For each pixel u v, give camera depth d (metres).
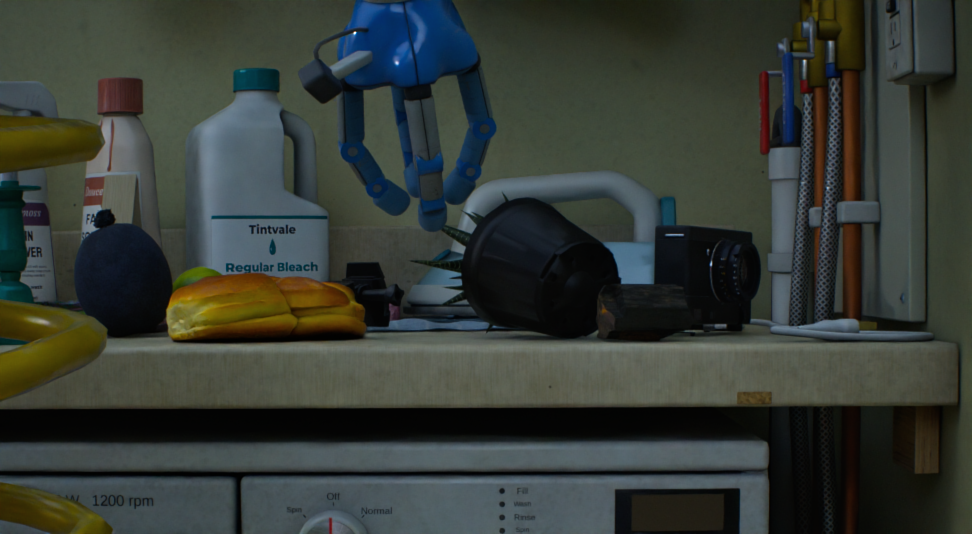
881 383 1.168
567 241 1.229
